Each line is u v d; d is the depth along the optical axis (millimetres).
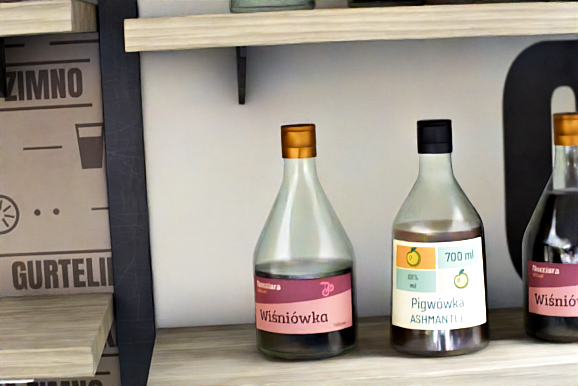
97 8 1334
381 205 1372
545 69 1365
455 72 1361
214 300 1375
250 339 1305
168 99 1349
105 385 1379
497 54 1361
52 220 1357
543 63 1364
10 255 1359
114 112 1341
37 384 1376
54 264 1362
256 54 1348
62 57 1338
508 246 1384
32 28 1097
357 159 1366
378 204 1372
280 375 1163
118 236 1356
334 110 1359
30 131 1345
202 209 1363
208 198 1362
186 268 1369
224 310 1377
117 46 1334
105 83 1337
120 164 1348
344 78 1355
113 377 1379
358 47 1353
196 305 1374
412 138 1366
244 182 1362
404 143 1366
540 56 1363
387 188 1371
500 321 1327
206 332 1343
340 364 1191
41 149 1348
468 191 1375
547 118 1371
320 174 1365
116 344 1375
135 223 1355
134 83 1339
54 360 1130
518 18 1117
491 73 1363
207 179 1360
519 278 1389
